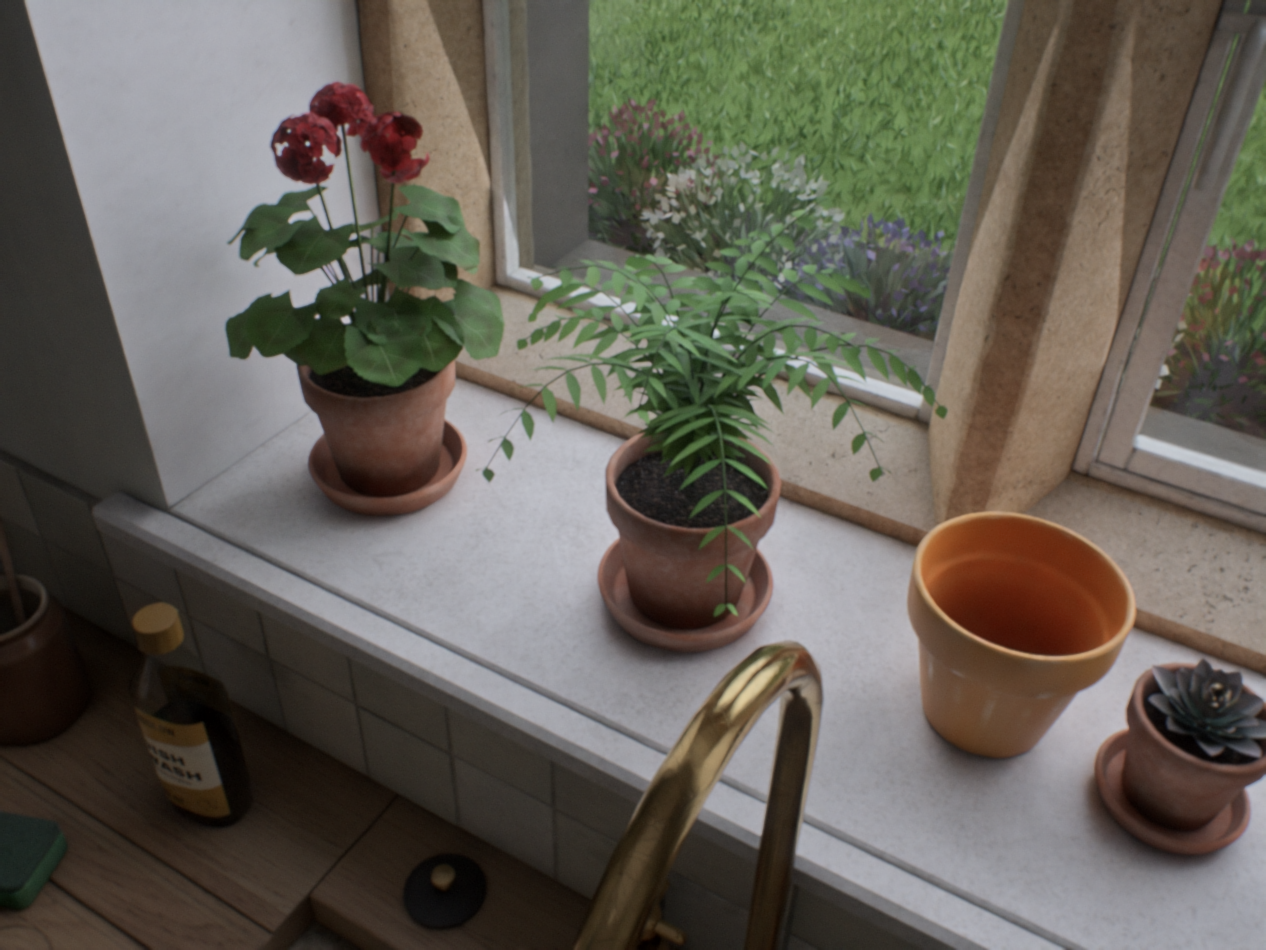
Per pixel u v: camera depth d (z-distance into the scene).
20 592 1.073
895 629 0.907
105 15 0.794
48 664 1.034
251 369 1.031
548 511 1.009
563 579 0.942
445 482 1.000
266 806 1.022
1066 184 0.766
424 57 1.018
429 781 0.989
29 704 1.038
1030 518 0.814
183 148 0.887
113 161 0.838
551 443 1.088
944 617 0.735
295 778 1.046
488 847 0.995
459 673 0.859
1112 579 0.777
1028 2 0.780
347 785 1.042
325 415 0.940
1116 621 0.764
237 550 0.959
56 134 0.799
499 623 0.901
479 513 1.005
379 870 0.975
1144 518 0.937
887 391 1.038
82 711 1.092
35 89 0.785
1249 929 0.711
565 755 0.814
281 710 1.069
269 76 0.938
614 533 0.988
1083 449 0.958
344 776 1.049
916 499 0.988
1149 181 0.798
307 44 0.962
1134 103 0.744
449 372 0.962
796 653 0.539
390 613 0.906
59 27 0.768
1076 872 0.740
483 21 1.042
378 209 1.112
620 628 0.900
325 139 0.803
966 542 0.825
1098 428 0.941
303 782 1.043
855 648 0.889
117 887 0.956
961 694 0.768
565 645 0.884
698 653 0.881
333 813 1.018
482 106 1.084
